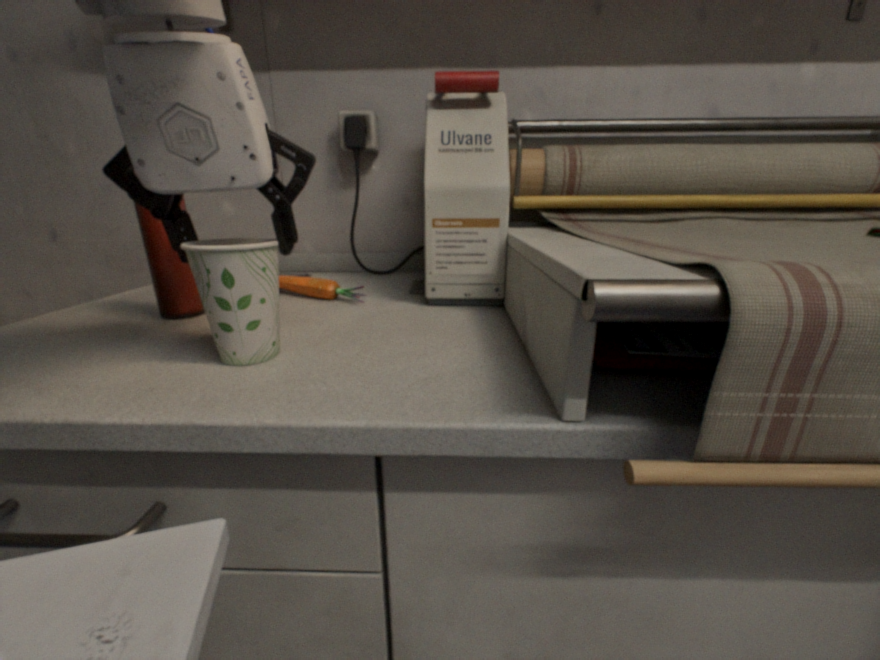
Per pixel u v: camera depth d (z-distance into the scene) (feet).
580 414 0.873
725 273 0.675
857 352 0.658
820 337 0.651
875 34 2.283
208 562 0.445
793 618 1.137
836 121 2.181
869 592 1.098
